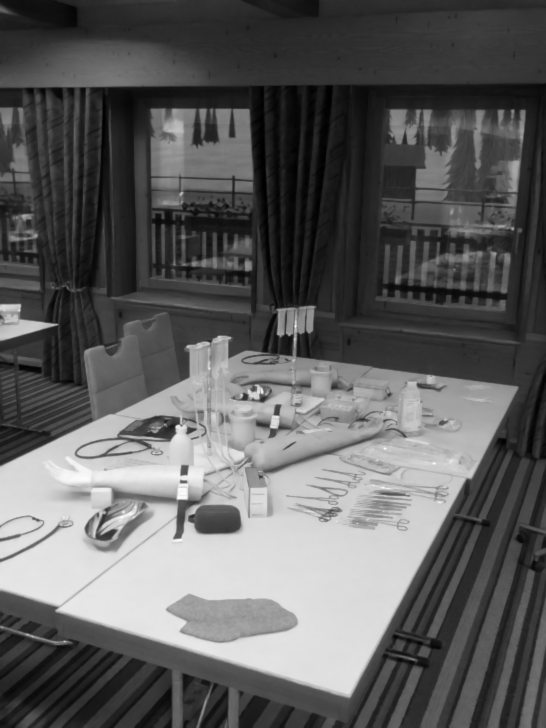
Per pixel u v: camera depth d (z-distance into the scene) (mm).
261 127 5314
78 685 2830
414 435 3219
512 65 4553
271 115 5211
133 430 3207
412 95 5281
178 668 1841
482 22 4564
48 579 2092
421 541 2351
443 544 3931
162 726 2640
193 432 3212
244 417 2993
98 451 2984
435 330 5317
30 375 6650
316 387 3658
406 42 4752
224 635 1855
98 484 2529
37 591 2034
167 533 2360
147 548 2268
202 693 2741
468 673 2952
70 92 5810
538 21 4450
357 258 5619
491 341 5119
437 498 2641
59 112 5931
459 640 3153
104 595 2023
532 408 4983
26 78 5854
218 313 5864
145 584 2080
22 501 2547
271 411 3249
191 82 5350
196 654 1807
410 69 4777
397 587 2097
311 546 2304
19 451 4987
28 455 2928
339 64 4936
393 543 2335
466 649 3096
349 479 2787
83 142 5872
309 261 5375
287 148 5238
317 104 5069
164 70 5408
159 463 2853
